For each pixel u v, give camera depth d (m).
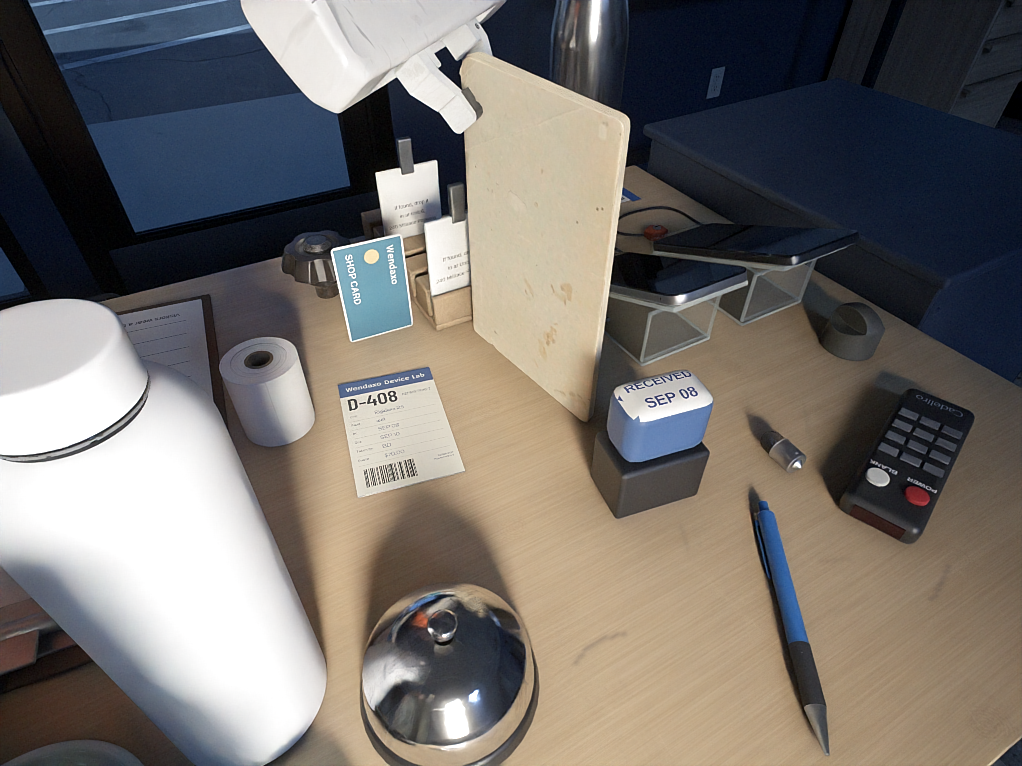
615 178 0.328
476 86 0.390
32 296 1.882
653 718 0.308
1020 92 3.395
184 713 0.244
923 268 0.518
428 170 0.556
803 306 0.558
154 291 0.572
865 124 0.738
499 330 0.496
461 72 0.395
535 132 0.364
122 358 0.173
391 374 0.489
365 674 0.289
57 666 0.324
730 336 0.527
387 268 0.491
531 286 0.433
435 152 2.223
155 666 0.218
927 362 0.503
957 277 0.508
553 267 0.404
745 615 0.347
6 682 0.319
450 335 0.527
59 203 1.778
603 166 0.331
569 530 0.386
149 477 0.177
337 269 0.473
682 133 0.722
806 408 0.465
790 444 0.417
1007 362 0.732
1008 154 0.674
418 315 0.547
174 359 0.497
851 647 0.335
